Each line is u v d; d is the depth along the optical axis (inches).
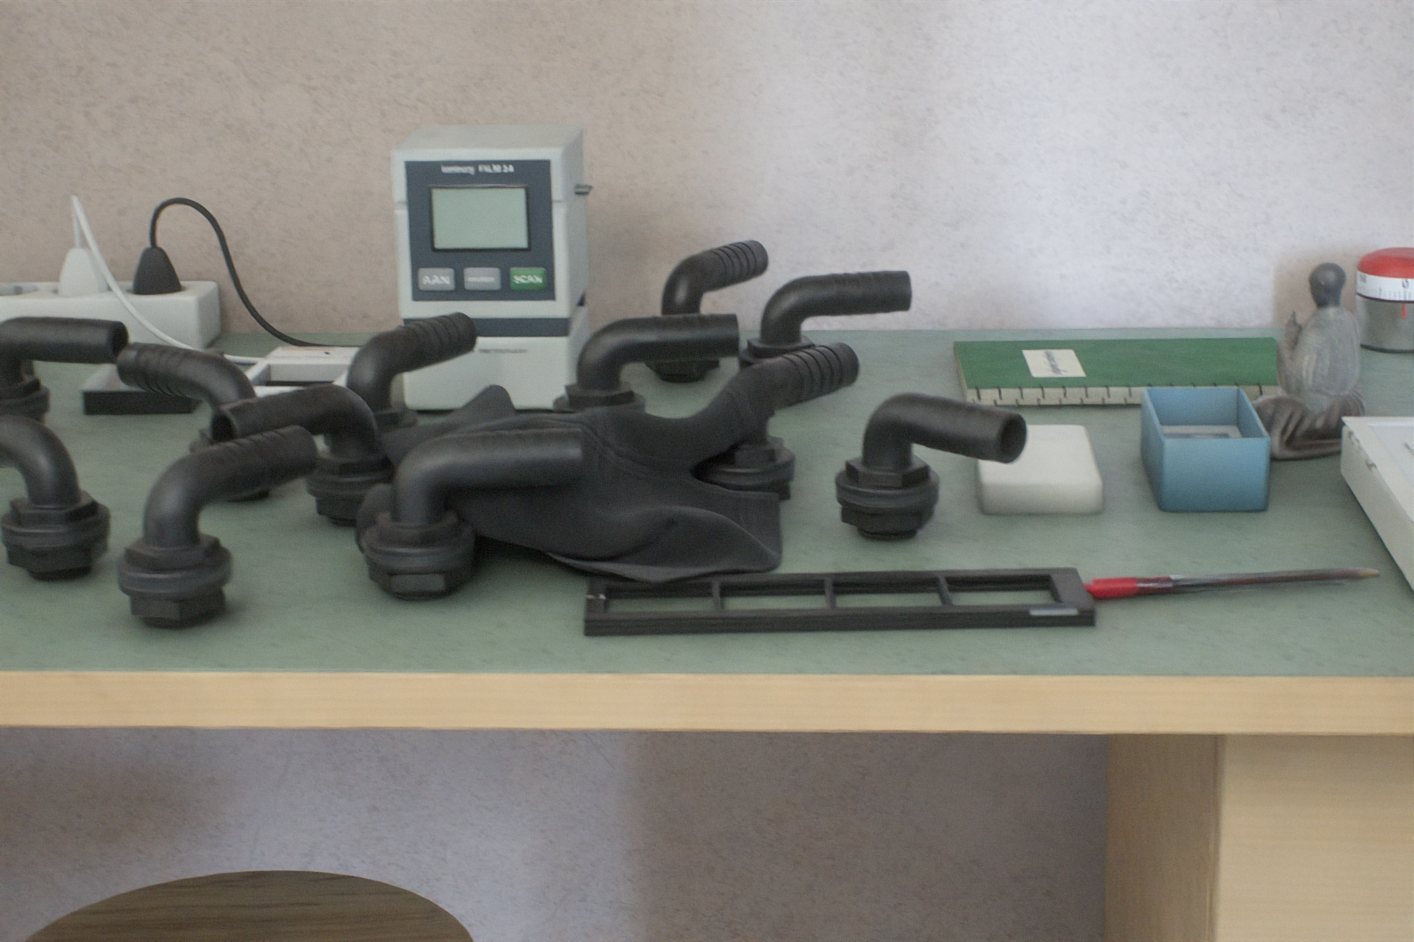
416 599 48.87
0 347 59.71
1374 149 69.70
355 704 45.37
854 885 76.68
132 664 45.89
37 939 61.26
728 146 70.86
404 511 48.51
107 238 72.76
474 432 51.28
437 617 48.02
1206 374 63.01
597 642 46.51
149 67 71.33
